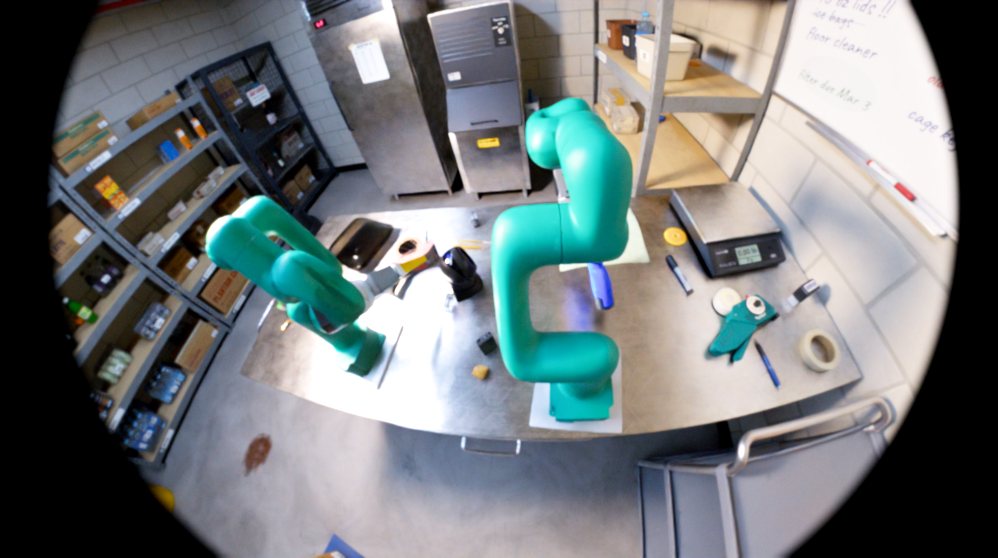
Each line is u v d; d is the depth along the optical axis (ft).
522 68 7.882
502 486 3.124
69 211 2.604
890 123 1.031
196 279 4.961
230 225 1.096
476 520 2.767
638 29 3.048
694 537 1.400
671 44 2.469
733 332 1.711
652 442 3.226
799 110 1.900
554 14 6.708
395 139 6.880
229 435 3.595
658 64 2.296
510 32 5.371
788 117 2.108
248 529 2.324
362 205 9.002
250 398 4.266
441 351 2.167
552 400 1.537
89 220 2.589
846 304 1.467
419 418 1.759
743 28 2.474
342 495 3.020
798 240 2.102
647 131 2.805
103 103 3.231
